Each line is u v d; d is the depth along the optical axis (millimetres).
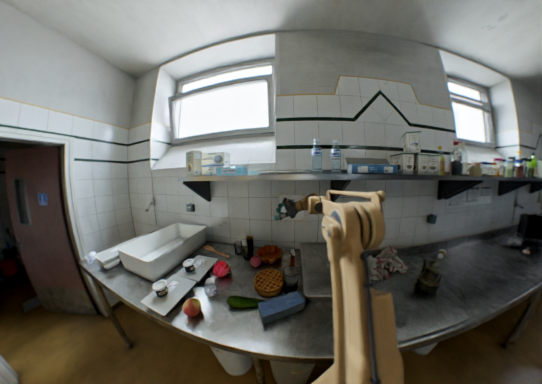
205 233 1095
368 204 232
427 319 365
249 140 1311
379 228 196
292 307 457
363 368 95
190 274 643
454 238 843
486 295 309
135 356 543
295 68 963
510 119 639
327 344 321
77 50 503
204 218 1154
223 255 910
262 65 1304
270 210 1066
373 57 858
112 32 568
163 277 609
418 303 466
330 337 345
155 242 884
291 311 460
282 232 1066
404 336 337
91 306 698
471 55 606
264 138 1305
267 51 1164
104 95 885
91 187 867
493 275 383
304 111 977
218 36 948
